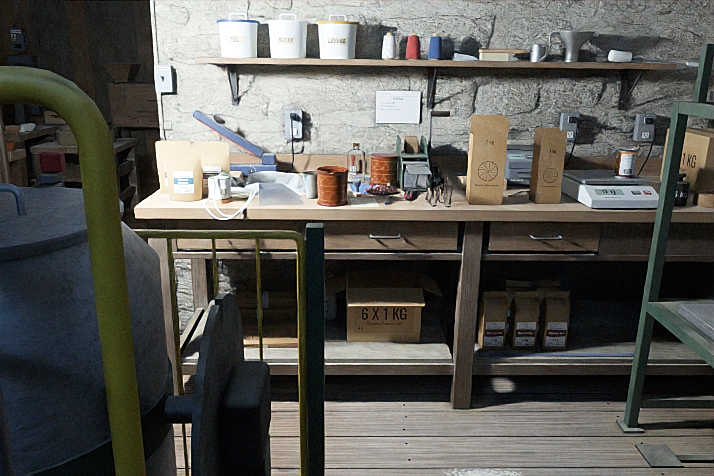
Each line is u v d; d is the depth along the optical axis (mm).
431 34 2863
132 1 7015
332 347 2654
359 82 2918
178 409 801
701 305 2173
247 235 1180
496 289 3243
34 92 292
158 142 2469
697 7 2856
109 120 7391
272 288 3207
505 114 2974
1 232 664
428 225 2376
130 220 5461
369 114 2963
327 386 2774
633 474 2216
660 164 3034
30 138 5295
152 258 798
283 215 2316
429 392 2737
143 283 735
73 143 5216
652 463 2031
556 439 2413
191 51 2862
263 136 2978
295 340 2668
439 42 2730
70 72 7223
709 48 2050
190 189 2375
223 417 758
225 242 2377
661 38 2887
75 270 668
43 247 646
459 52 2887
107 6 7026
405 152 2836
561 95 2956
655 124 2867
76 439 671
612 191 2389
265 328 2780
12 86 291
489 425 2496
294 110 2899
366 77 2912
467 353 2531
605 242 2412
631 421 2461
